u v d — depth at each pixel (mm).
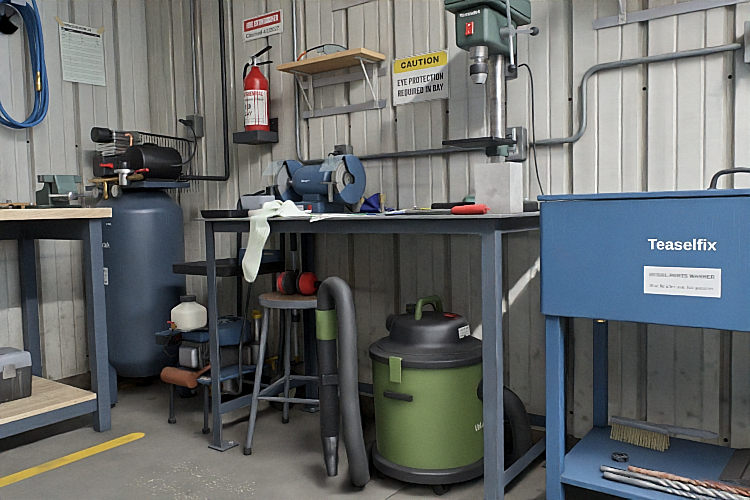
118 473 2076
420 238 2371
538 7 2045
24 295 2770
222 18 2889
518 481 1946
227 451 2244
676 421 1876
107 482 2008
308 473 2041
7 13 2722
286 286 2235
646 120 1890
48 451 2284
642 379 1945
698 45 1778
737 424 1781
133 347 2744
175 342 2562
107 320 2755
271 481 1987
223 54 2898
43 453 2266
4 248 2746
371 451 2099
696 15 1777
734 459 1605
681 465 1581
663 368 1889
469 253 2255
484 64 1844
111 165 2741
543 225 1503
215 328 2239
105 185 2766
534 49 2062
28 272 2768
